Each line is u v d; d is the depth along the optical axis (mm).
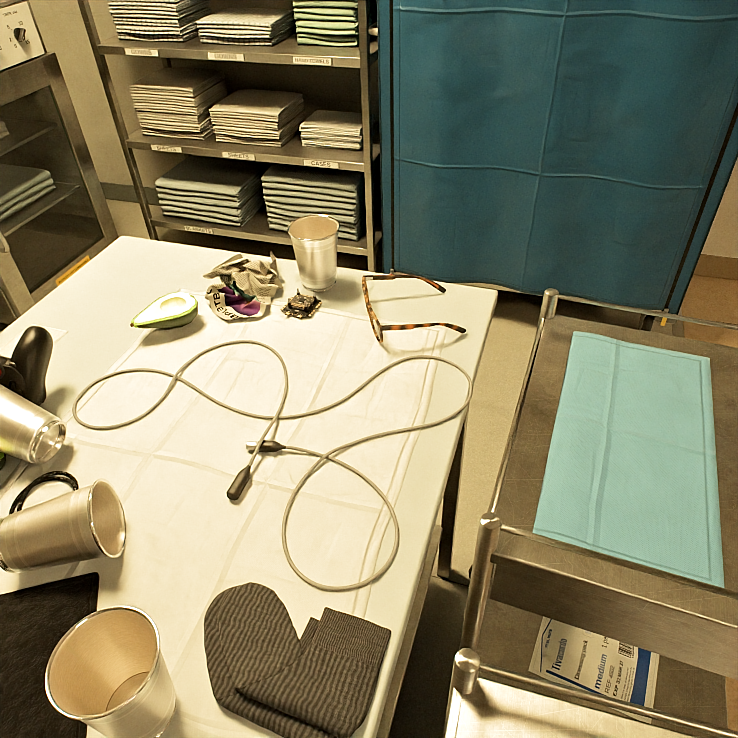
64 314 991
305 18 2054
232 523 670
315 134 2304
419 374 846
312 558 634
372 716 518
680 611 579
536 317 2350
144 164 3076
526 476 706
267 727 505
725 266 2466
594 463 713
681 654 657
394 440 755
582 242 1966
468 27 1656
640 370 836
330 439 760
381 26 1742
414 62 1758
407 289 1009
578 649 1115
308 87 2545
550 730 504
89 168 2391
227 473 724
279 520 671
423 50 1723
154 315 917
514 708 518
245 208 2620
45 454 748
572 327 916
